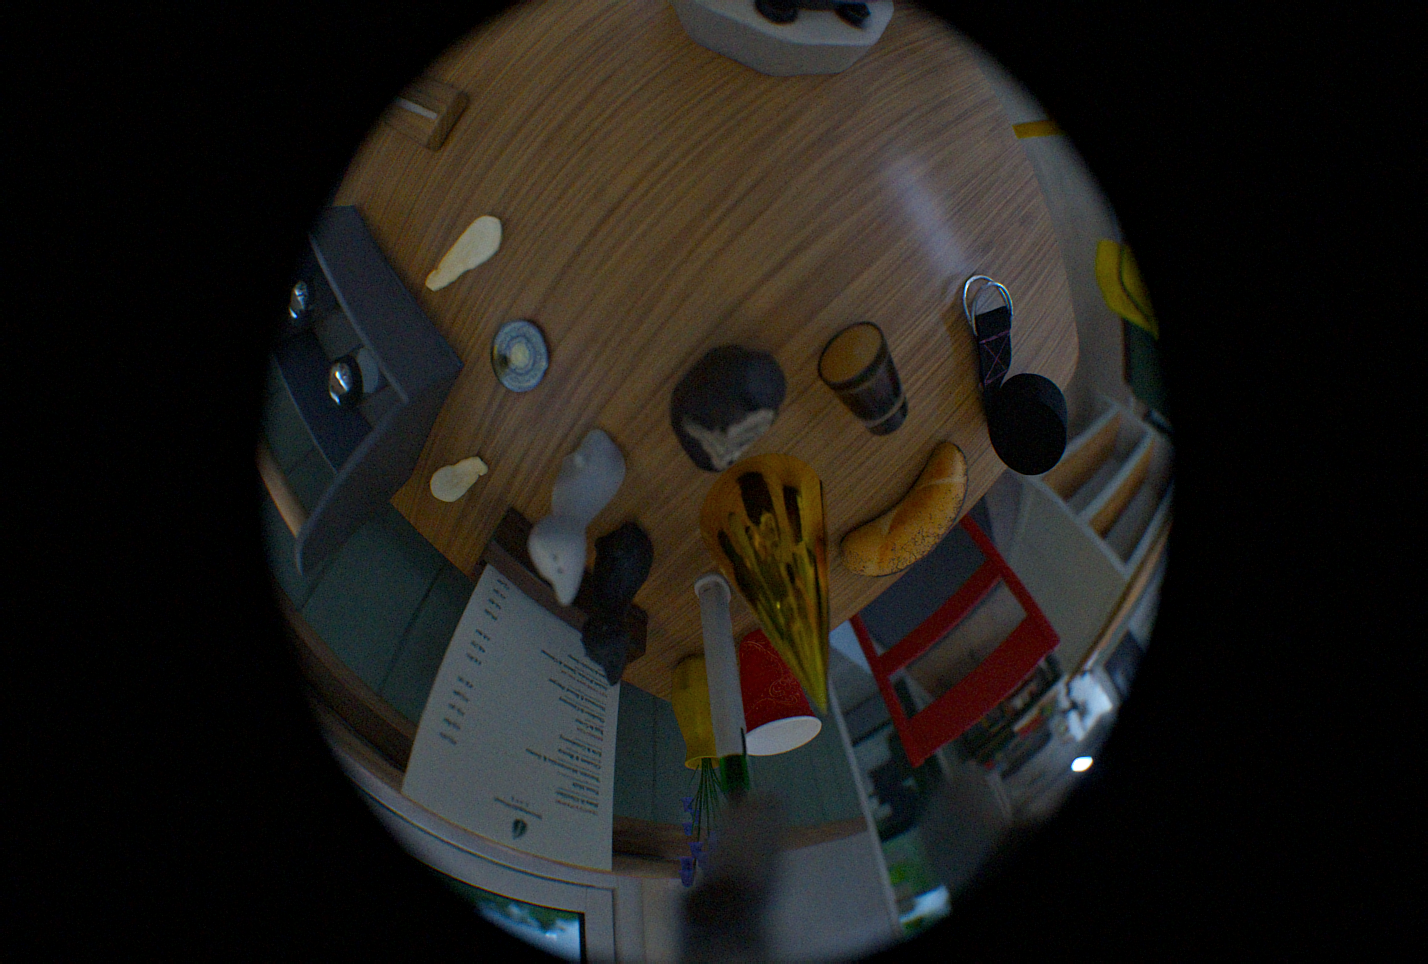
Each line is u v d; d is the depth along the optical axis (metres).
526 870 0.170
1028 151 0.606
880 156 0.166
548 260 0.183
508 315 0.194
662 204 0.177
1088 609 0.685
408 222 0.143
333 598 0.157
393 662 0.190
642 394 0.230
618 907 0.195
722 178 0.173
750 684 0.296
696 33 0.112
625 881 0.231
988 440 0.277
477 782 0.117
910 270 0.204
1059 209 0.703
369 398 0.188
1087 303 0.902
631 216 0.178
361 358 0.140
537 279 0.187
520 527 0.252
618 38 0.114
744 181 0.175
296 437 0.164
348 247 0.108
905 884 0.877
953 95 0.131
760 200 0.181
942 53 0.109
